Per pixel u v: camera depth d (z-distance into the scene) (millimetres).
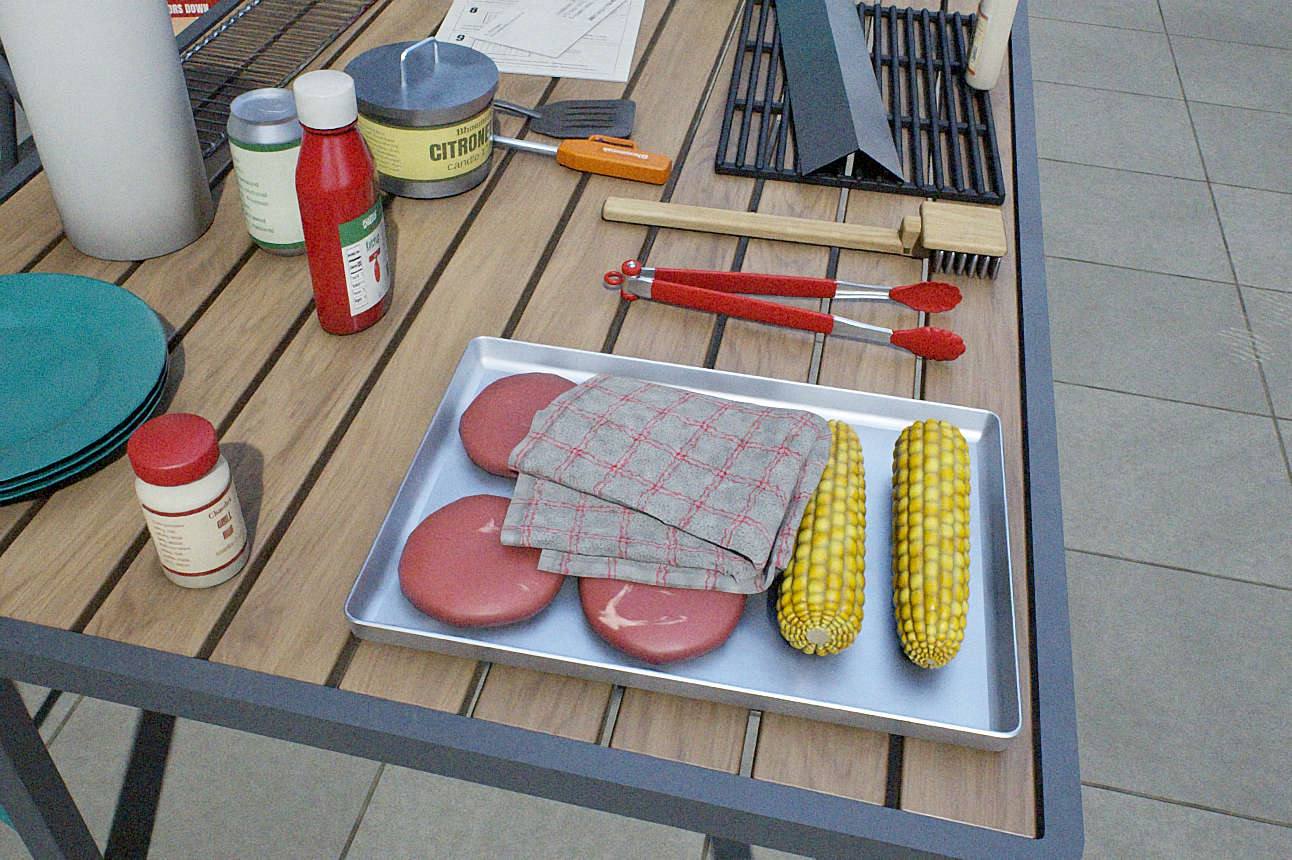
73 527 740
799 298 956
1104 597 1684
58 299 863
